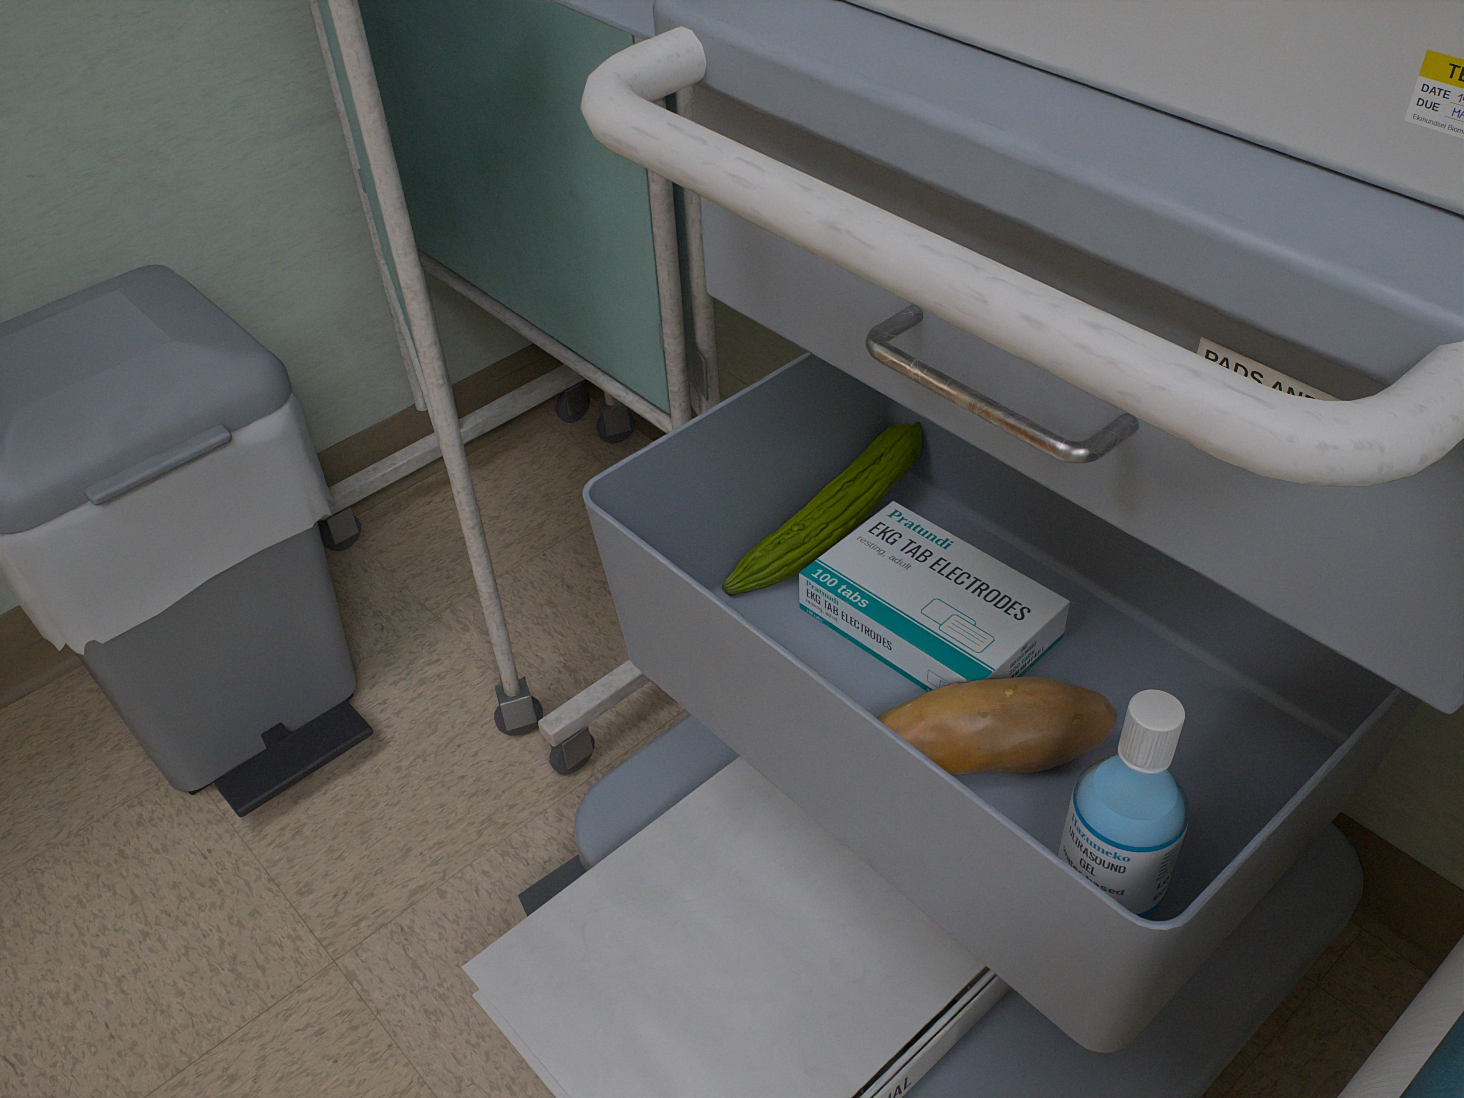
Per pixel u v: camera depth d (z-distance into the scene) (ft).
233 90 4.169
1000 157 1.378
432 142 4.138
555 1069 2.888
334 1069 3.620
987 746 2.490
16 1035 3.739
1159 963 1.927
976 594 2.823
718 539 2.955
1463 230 1.190
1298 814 2.047
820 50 1.549
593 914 3.165
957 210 1.572
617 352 3.903
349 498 5.031
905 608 2.803
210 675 4.045
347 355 4.963
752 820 3.340
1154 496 1.560
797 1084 2.837
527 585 4.979
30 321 3.722
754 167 1.386
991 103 1.425
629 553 2.525
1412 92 1.174
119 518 3.480
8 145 3.804
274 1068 3.630
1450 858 3.459
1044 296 1.177
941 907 2.322
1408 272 1.144
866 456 3.083
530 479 5.437
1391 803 3.520
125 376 3.493
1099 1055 2.998
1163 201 1.263
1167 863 2.182
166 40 3.956
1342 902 3.250
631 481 2.677
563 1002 3.002
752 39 1.593
